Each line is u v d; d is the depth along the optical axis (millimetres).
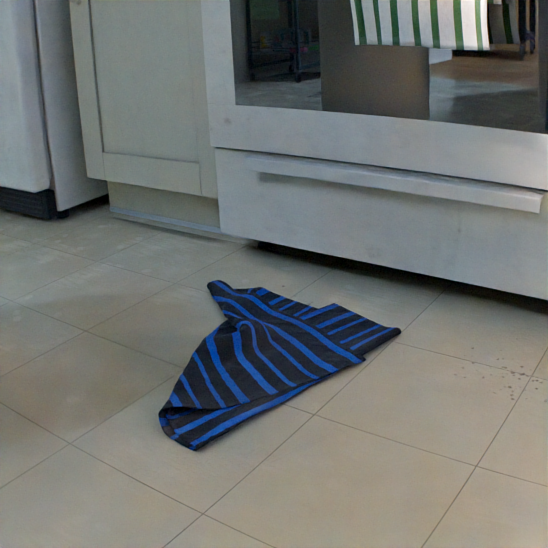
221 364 1021
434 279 1286
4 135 1629
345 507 731
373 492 751
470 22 914
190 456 831
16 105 1560
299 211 1297
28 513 728
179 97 1444
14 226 1716
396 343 1070
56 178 1674
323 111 1183
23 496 756
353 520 710
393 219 1185
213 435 852
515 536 659
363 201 1208
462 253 1128
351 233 1245
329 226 1268
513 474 755
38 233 1652
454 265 1144
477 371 976
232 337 1052
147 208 1700
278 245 1491
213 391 959
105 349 1095
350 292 1253
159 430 884
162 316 1199
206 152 1439
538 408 875
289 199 1302
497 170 1034
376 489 756
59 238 1608
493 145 1024
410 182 1113
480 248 1105
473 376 964
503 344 1043
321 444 843
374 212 1203
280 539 690
